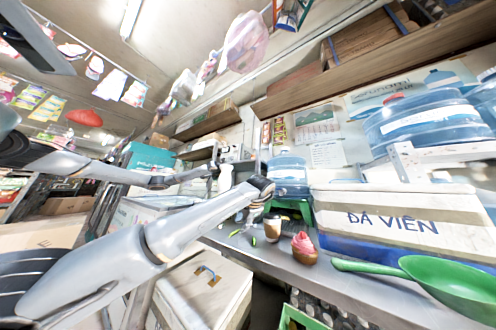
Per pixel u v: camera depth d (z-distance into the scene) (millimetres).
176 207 638
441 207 197
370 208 242
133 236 101
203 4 773
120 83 1066
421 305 149
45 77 1332
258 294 632
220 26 877
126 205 886
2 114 174
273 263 225
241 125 1332
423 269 183
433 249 189
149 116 2039
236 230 373
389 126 444
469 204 185
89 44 1008
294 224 425
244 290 462
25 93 1251
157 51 1050
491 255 164
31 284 71
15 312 60
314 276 194
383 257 214
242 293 449
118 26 890
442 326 126
